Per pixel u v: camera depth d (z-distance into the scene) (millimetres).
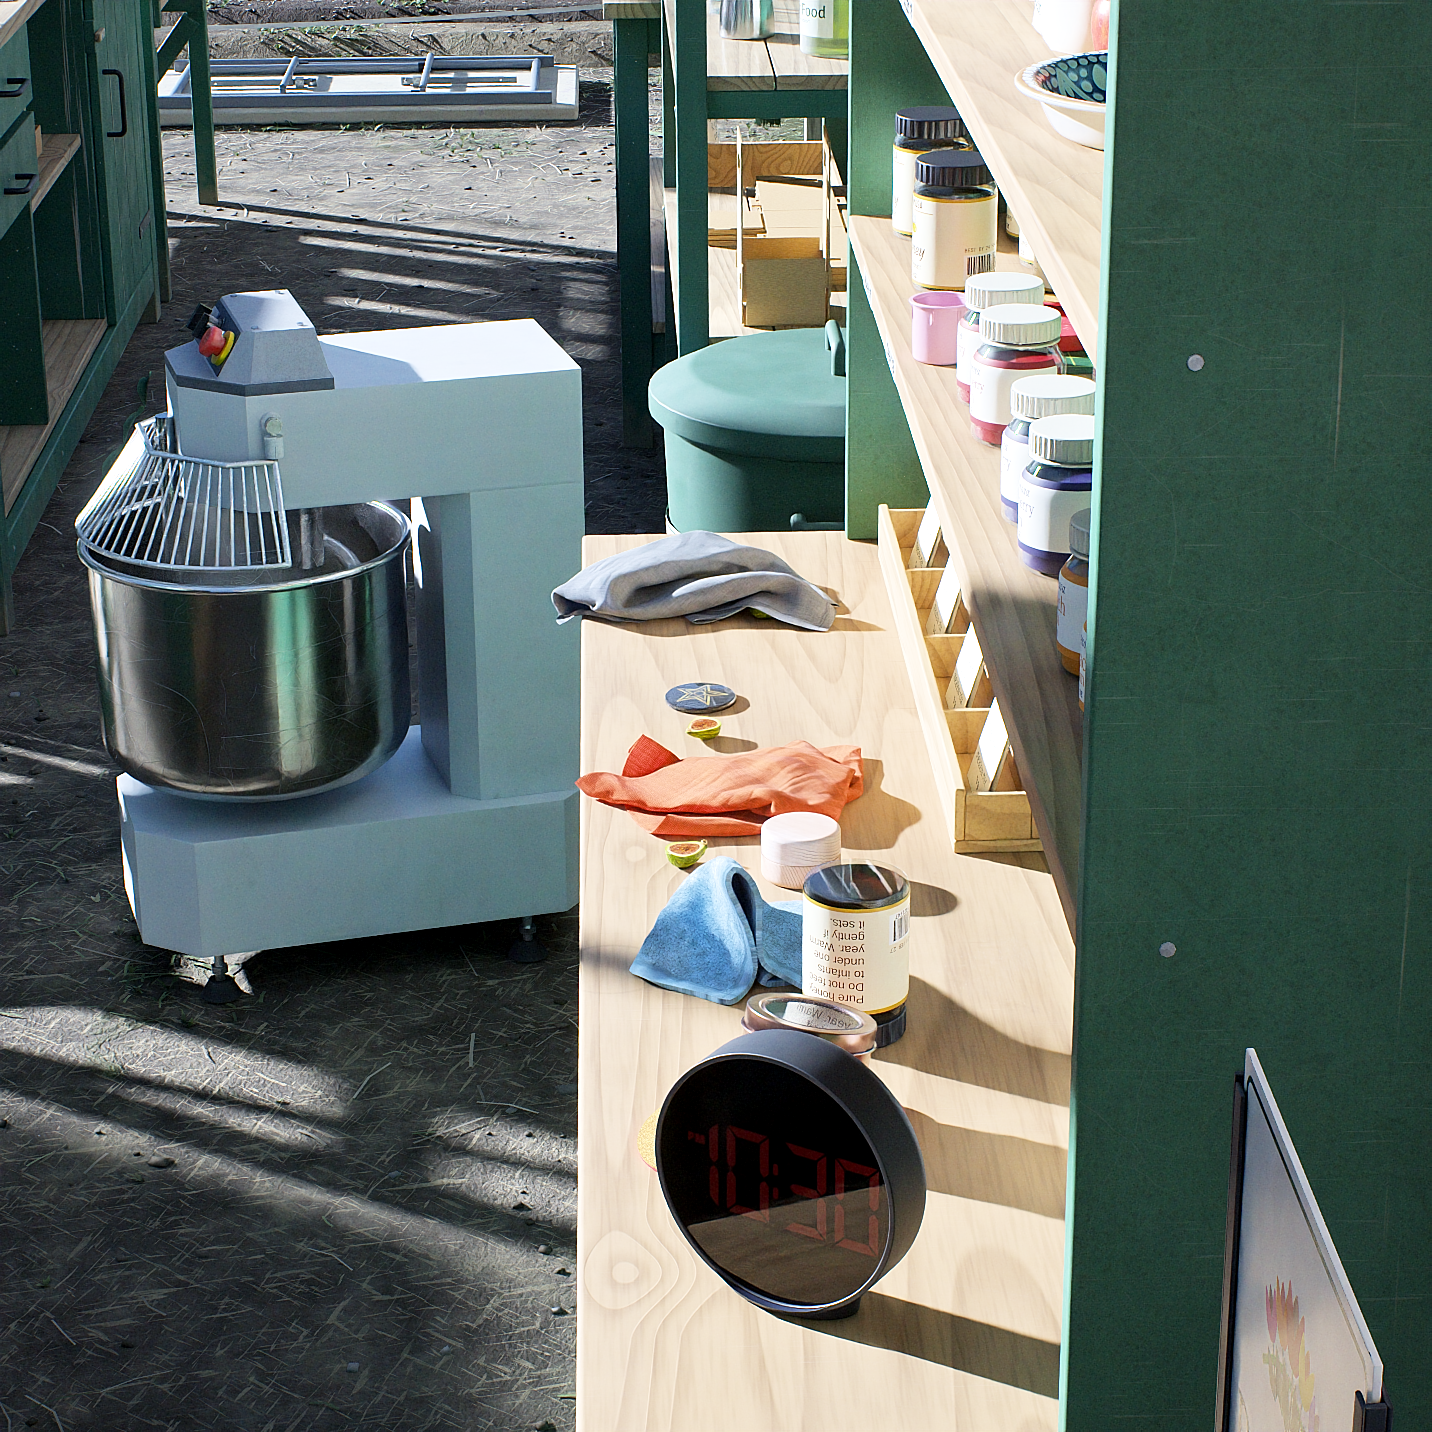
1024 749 1741
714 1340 1763
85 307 6385
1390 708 1495
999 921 2251
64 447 5781
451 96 8957
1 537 5157
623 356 6059
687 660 2728
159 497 4074
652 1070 2052
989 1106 2005
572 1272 3405
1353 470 1454
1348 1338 1067
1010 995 2146
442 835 3989
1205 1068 1559
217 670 3805
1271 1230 1190
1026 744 1747
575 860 4069
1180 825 1513
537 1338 3288
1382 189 1408
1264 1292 1206
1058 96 1783
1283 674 1488
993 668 1867
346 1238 3472
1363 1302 1608
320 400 3785
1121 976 1540
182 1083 3798
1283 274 1420
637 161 5929
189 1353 3267
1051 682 1832
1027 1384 1722
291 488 3812
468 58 9458
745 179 6557
